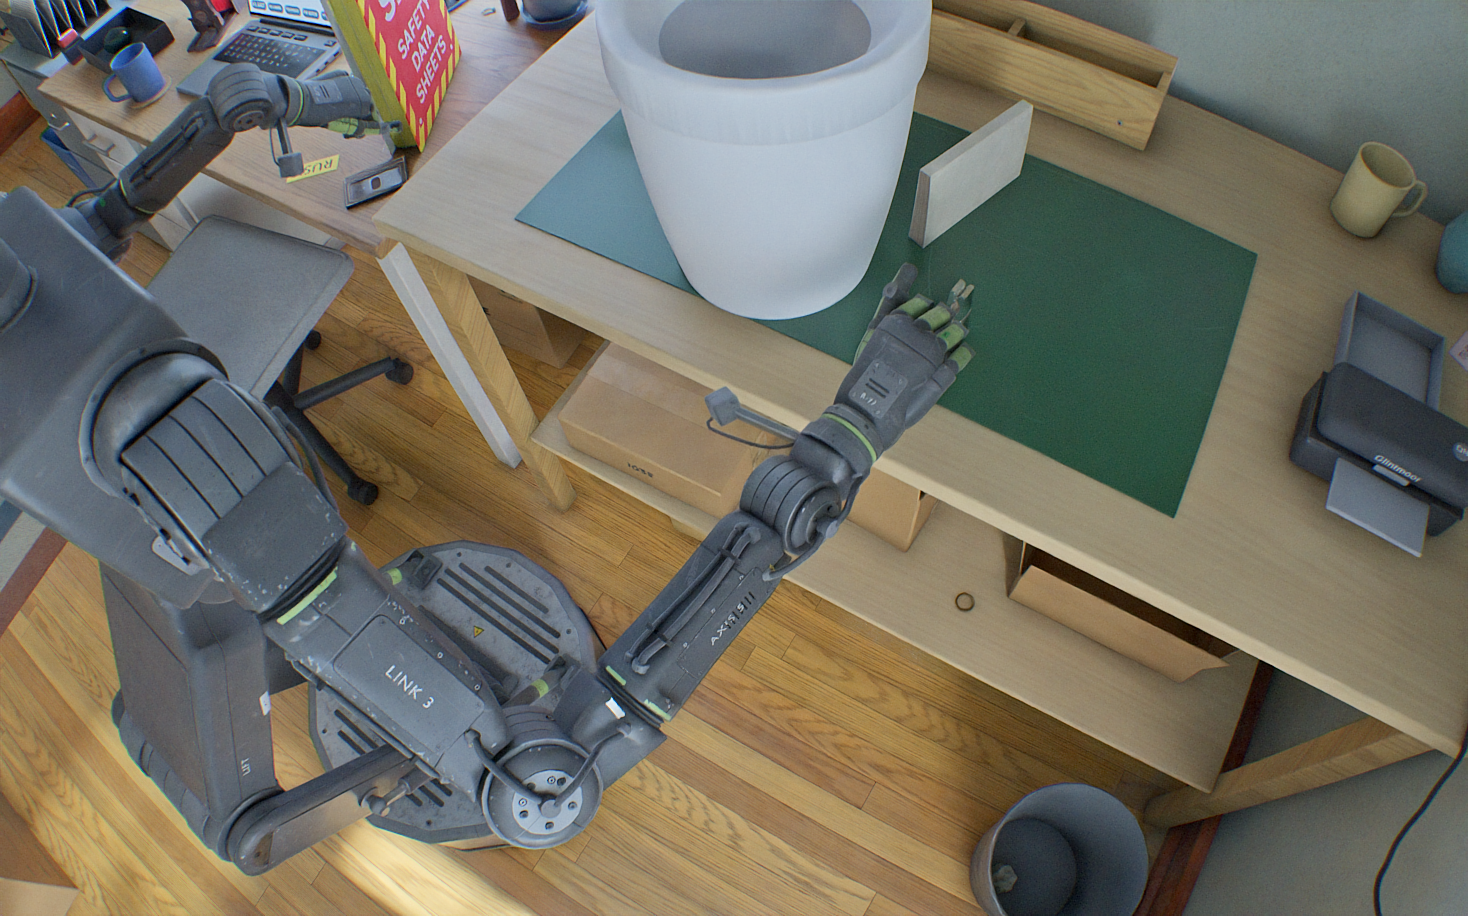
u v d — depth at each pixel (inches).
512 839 23.19
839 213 29.53
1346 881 32.10
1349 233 36.98
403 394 76.15
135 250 88.83
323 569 20.27
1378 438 27.79
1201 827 51.24
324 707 53.04
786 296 33.67
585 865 56.99
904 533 51.93
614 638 64.74
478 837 49.31
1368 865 31.04
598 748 24.03
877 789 58.58
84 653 65.46
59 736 61.81
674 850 57.29
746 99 24.02
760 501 27.00
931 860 56.02
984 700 61.05
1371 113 36.69
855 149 26.97
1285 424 32.26
